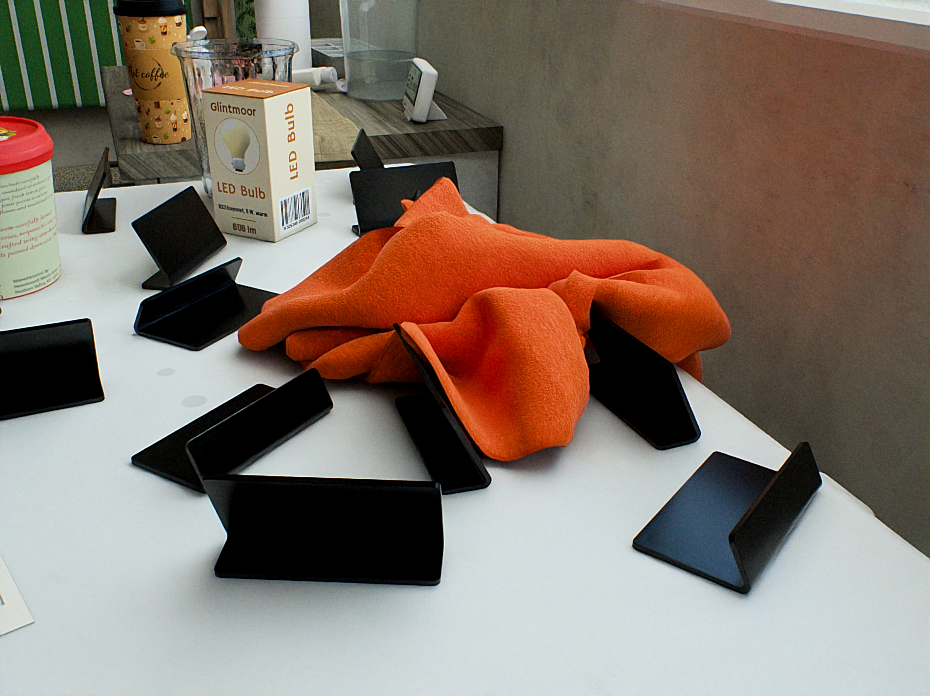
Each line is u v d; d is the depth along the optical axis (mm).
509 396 508
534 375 499
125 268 743
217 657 365
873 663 367
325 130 1180
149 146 1102
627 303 547
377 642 374
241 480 384
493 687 353
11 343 515
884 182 641
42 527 439
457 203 696
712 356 862
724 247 821
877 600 400
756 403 811
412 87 1246
